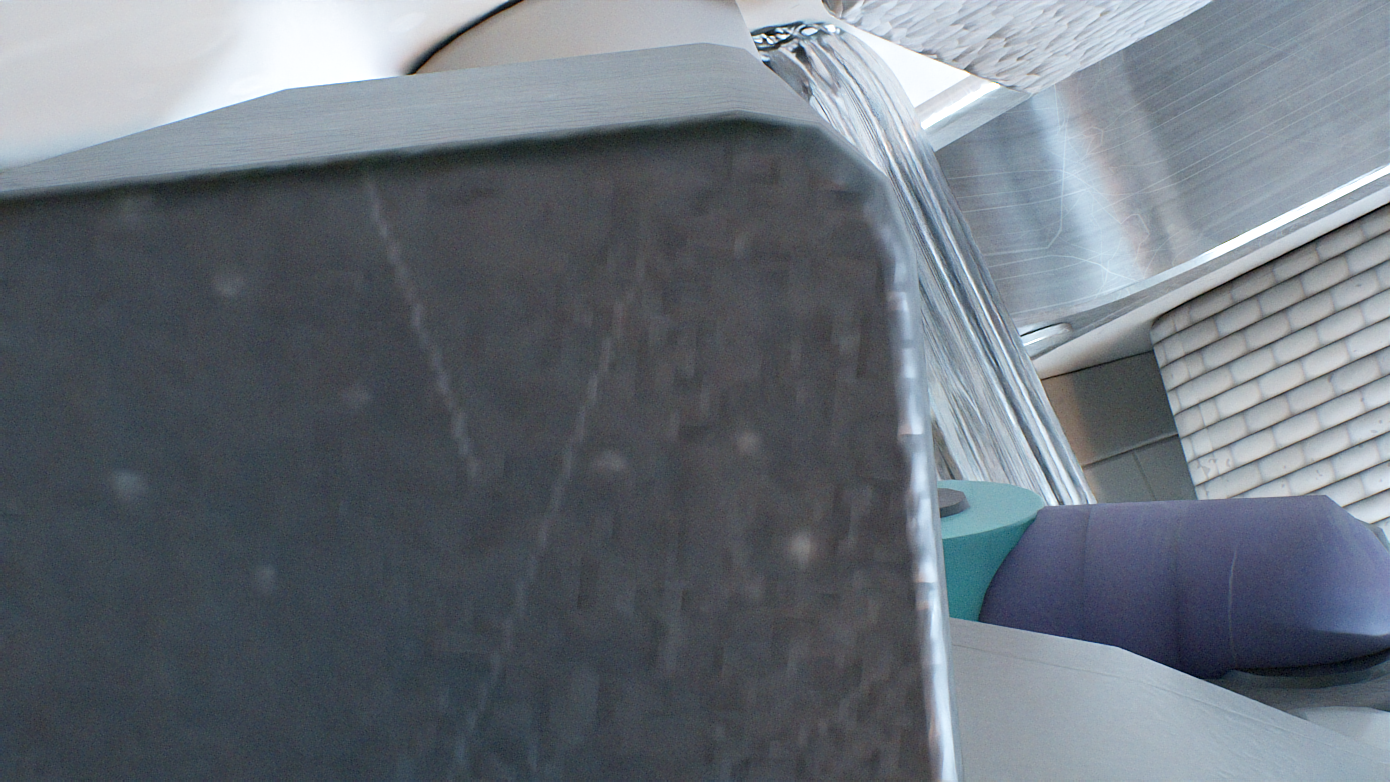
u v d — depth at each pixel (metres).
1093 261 0.968
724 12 0.318
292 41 0.289
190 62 0.282
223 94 0.298
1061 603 0.117
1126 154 0.973
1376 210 1.068
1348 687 0.112
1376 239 1.065
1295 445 1.096
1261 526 0.117
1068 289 0.954
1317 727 0.051
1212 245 0.963
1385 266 1.063
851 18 0.264
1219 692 0.050
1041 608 0.118
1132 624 0.116
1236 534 0.117
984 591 0.119
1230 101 0.948
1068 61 0.332
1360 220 1.071
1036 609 0.118
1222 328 1.117
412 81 0.053
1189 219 0.966
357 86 0.053
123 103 0.286
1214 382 1.121
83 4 0.252
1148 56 0.963
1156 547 0.117
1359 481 1.077
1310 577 0.115
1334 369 1.081
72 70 0.269
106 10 0.256
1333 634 0.114
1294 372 1.094
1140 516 0.120
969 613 0.119
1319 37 0.923
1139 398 1.306
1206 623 0.115
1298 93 0.932
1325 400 1.085
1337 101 0.924
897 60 0.425
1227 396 1.117
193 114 0.300
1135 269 0.972
